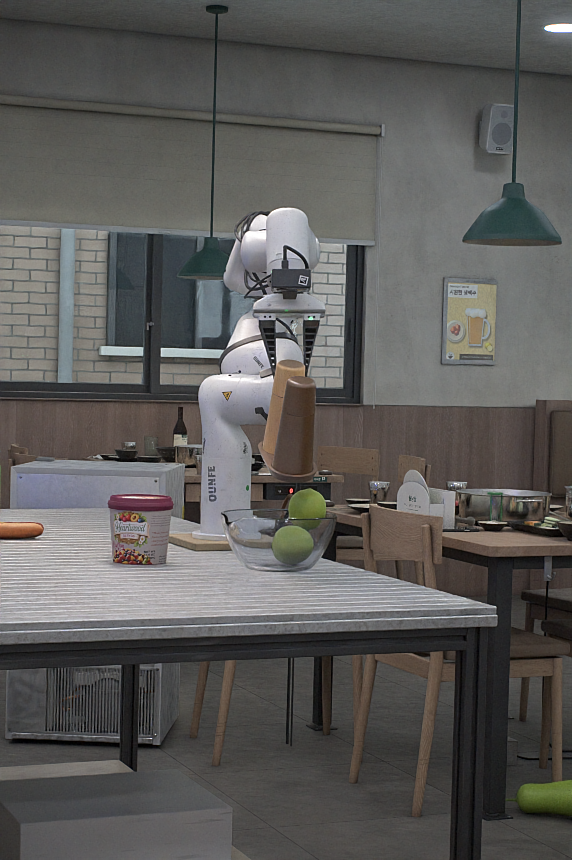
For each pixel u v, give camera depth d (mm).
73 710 5287
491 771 4554
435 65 8890
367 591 2673
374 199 8775
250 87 8519
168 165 8362
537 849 4277
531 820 4554
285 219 3007
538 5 7466
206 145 8431
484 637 2540
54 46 8144
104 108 8189
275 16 7843
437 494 4979
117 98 8269
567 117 9194
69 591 2582
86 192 8214
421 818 4545
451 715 5925
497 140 8837
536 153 9133
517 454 9170
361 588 2708
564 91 9180
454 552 4755
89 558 3028
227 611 2414
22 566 2883
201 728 5605
